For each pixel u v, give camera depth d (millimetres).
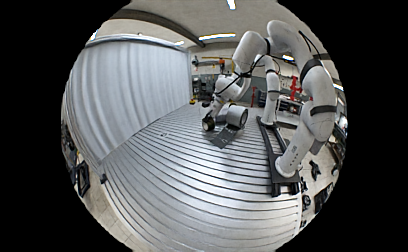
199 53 3807
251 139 523
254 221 133
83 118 162
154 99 784
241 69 268
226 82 358
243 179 295
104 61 195
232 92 359
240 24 1339
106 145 366
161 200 227
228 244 69
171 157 422
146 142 534
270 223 93
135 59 444
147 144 509
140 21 631
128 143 505
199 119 833
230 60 3485
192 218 177
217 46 3293
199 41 2881
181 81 1120
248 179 290
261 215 140
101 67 196
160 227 119
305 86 110
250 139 524
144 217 135
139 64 499
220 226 145
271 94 468
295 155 188
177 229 126
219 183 294
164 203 218
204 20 1346
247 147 466
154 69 671
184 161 401
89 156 184
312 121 100
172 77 935
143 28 1030
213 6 644
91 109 225
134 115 604
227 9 707
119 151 433
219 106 490
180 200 231
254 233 83
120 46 247
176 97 1093
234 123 538
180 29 1655
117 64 316
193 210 199
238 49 226
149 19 665
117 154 390
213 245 74
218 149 469
